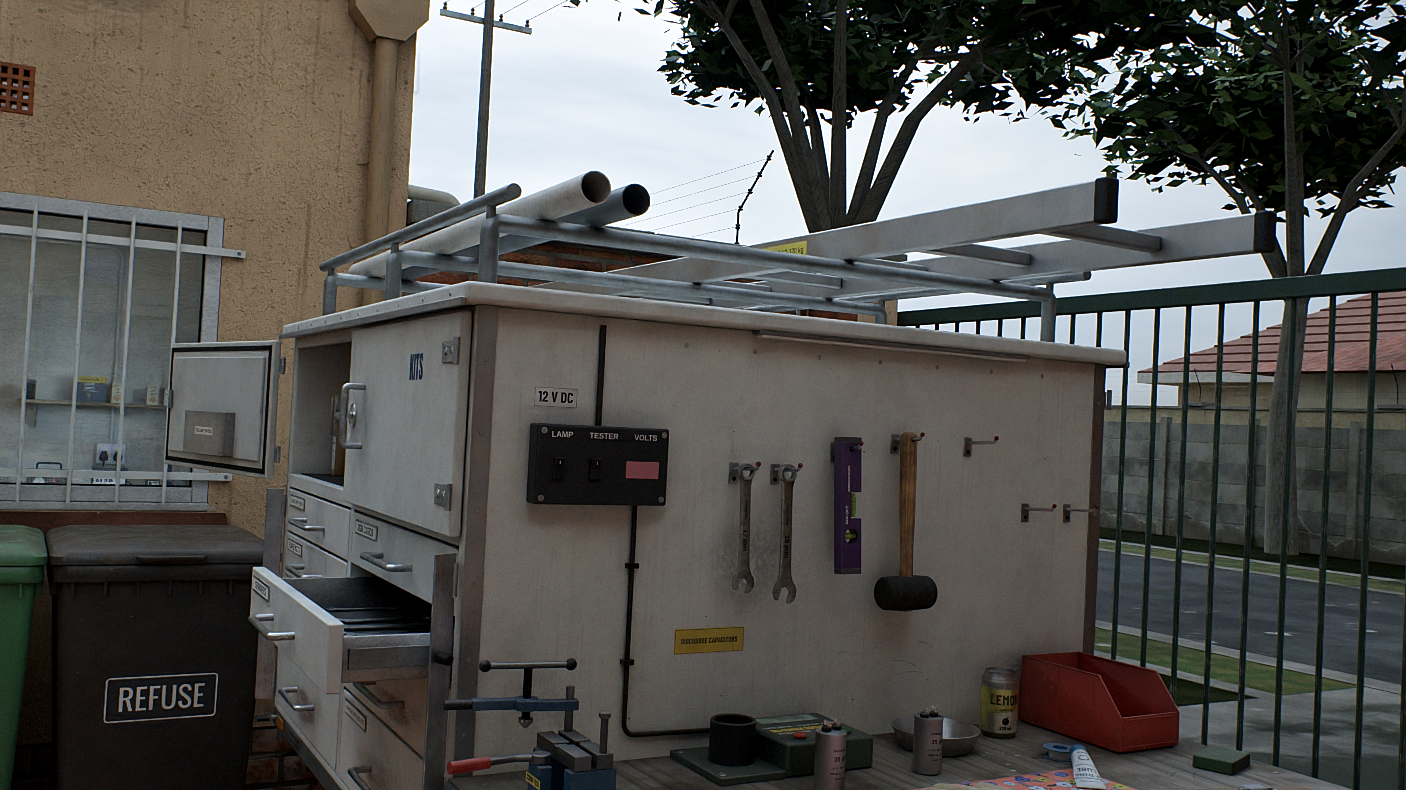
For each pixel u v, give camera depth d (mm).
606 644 1888
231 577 3399
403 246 2643
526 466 1821
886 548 2157
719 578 1988
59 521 3865
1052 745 2063
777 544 2043
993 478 2281
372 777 2138
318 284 4294
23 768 3852
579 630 1865
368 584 2360
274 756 4233
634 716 1912
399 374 2057
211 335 4121
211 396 3144
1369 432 3367
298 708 2543
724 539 1992
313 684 2579
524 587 1821
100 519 3930
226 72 4141
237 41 4158
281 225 4232
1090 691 2149
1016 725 2166
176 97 4064
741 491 1958
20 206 3841
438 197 6406
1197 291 3865
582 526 1867
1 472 3798
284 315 4238
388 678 1767
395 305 2065
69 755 3239
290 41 4244
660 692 1935
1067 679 2197
